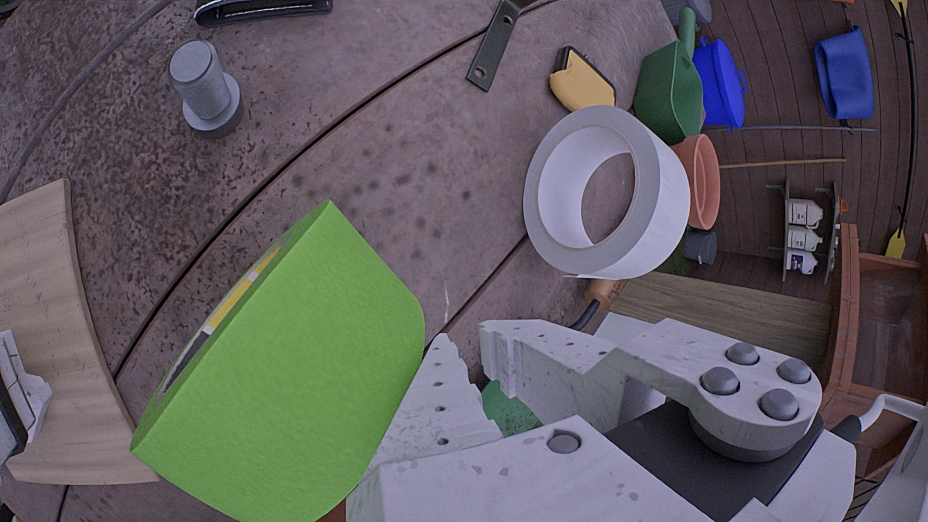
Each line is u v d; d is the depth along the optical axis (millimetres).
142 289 114
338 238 86
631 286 719
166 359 123
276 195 151
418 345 94
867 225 969
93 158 86
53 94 57
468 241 216
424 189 195
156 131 108
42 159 62
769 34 926
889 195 721
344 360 70
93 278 94
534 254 247
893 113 477
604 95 257
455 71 194
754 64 1134
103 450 84
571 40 247
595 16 263
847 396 208
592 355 66
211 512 132
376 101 172
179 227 123
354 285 82
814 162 1134
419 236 197
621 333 1364
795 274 1641
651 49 328
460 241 212
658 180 145
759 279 1878
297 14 134
